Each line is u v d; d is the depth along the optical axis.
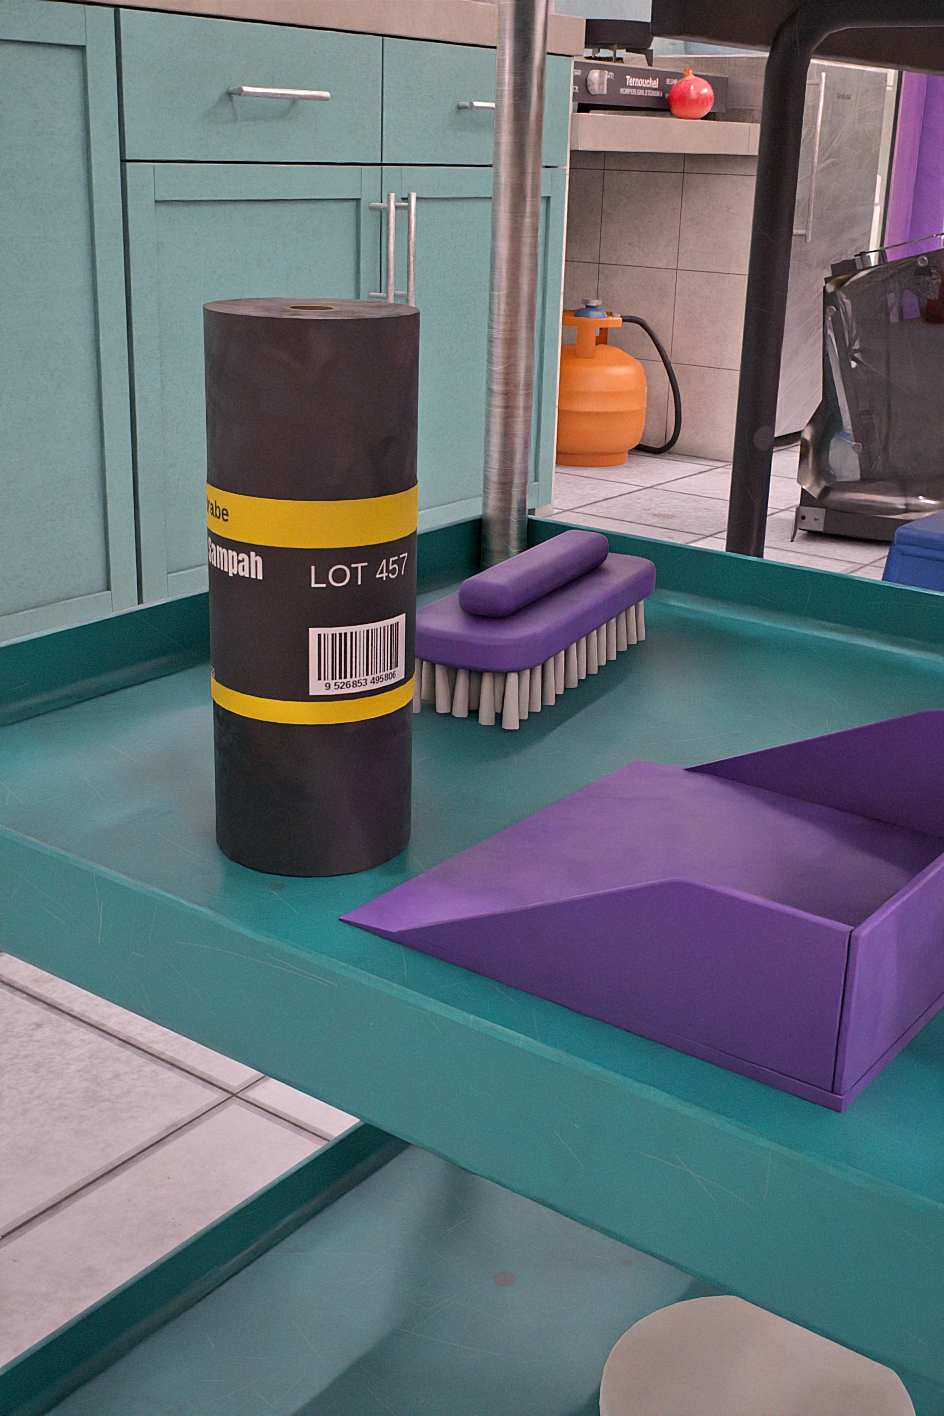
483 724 0.601
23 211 1.895
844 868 0.480
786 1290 0.310
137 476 2.121
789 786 0.532
